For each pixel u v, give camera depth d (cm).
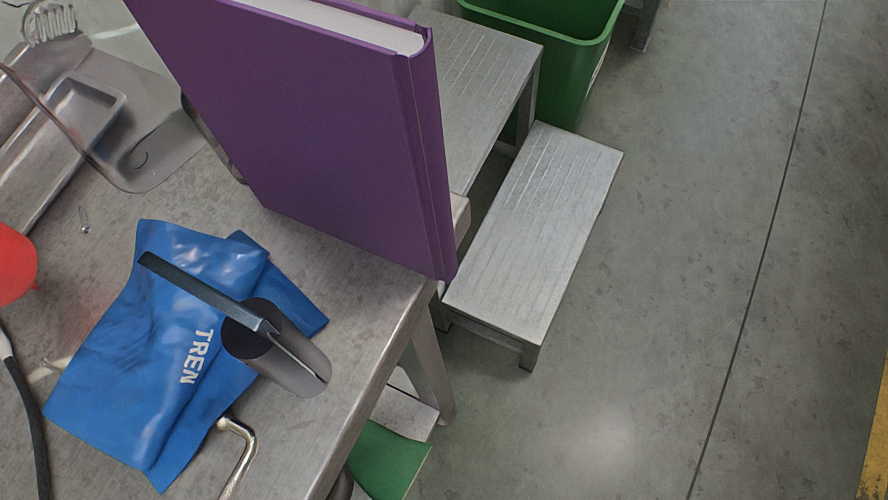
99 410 34.8
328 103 25.1
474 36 106.4
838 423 117.5
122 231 42.3
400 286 39.8
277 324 28.2
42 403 37.1
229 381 36.3
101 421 34.5
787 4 166.5
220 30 23.5
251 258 38.1
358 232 38.2
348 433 36.6
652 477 115.1
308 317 38.3
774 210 138.5
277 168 34.6
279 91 26.0
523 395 122.9
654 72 156.8
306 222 41.3
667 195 141.2
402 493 94.7
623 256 135.0
